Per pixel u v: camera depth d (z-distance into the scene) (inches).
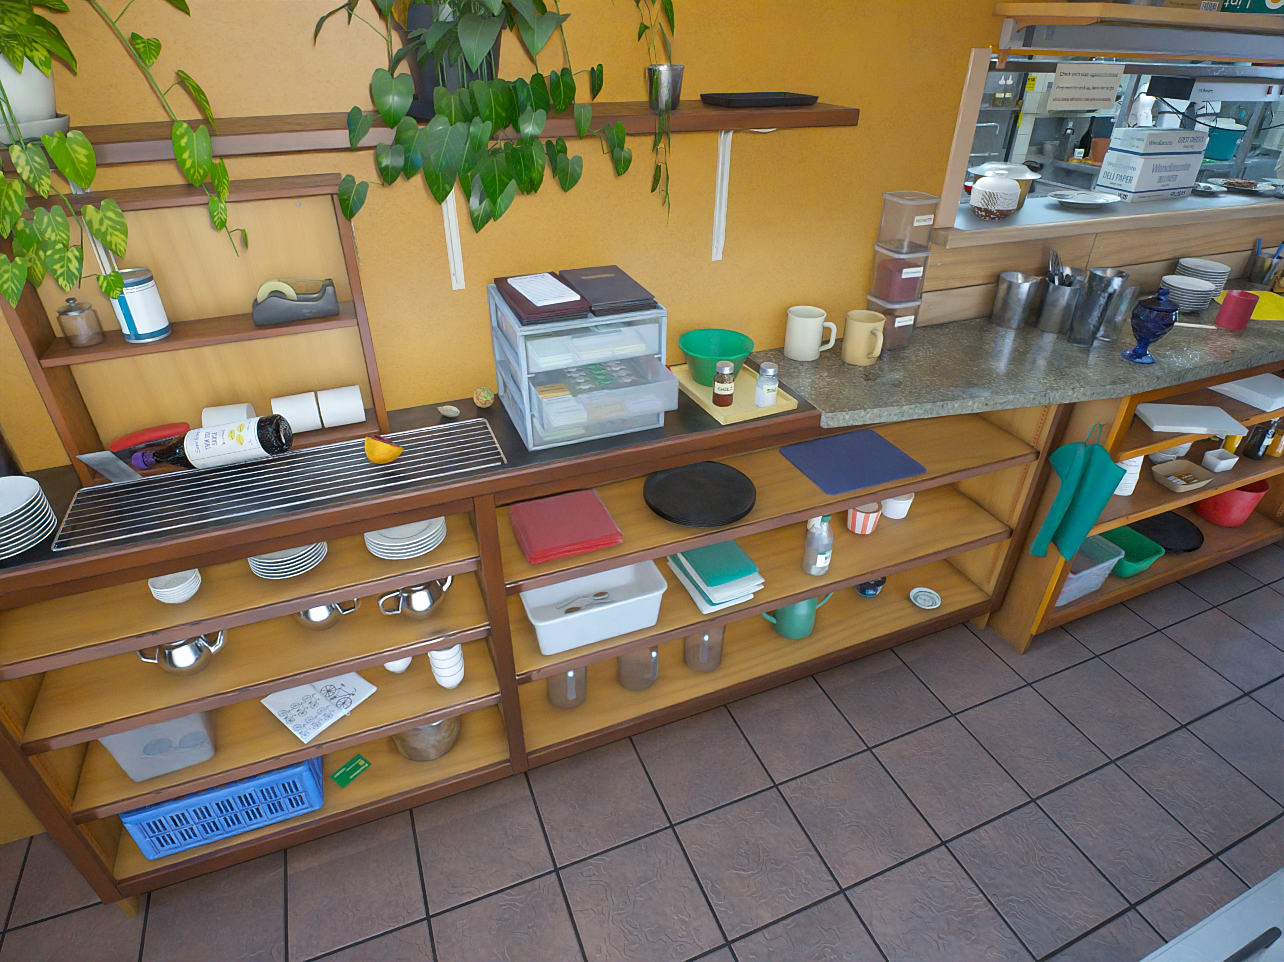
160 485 51.41
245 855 63.26
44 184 36.46
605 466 56.04
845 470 76.18
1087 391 67.20
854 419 62.79
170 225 48.59
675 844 69.81
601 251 61.84
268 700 64.62
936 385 66.84
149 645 50.54
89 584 45.88
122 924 62.29
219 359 54.10
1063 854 68.81
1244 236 94.47
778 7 57.14
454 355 61.45
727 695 78.81
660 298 66.26
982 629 94.87
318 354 56.76
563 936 62.47
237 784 60.68
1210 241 92.17
